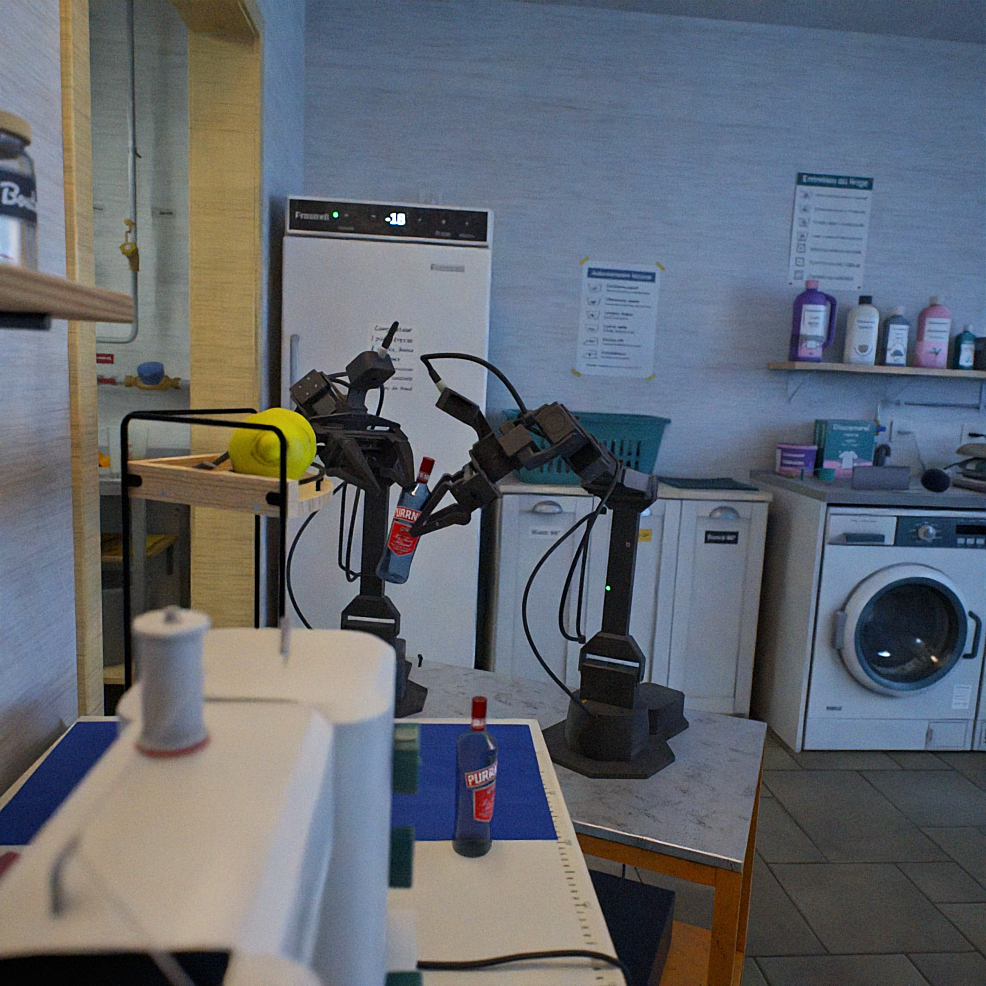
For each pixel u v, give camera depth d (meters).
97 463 1.118
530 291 3.091
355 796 0.426
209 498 0.750
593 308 3.120
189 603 3.109
